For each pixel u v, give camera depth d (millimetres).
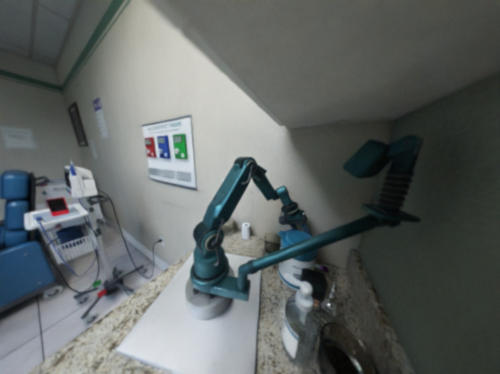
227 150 655
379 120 354
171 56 716
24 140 1858
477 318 140
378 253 332
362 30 108
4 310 1033
